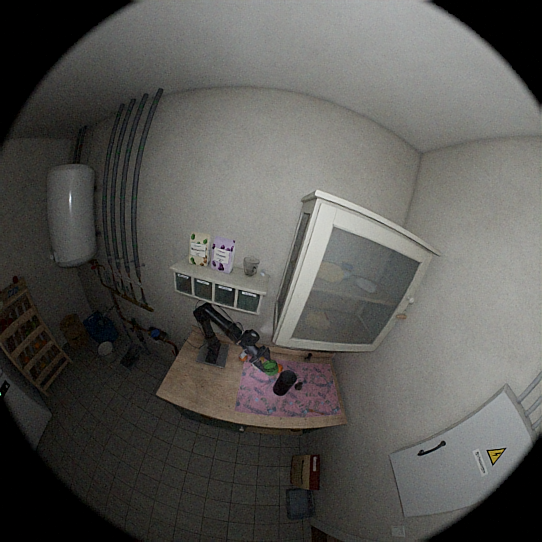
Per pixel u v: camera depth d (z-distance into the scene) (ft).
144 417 2.060
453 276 1.189
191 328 3.391
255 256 2.606
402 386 1.427
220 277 2.201
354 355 2.927
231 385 2.415
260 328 3.280
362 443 1.390
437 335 1.232
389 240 1.376
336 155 1.899
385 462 0.762
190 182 2.058
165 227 2.360
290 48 0.538
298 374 3.043
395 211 2.210
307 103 1.510
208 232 2.429
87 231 1.714
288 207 2.277
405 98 0.740
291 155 1.933
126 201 2.059
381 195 2.117
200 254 2.267
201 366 2.574
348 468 1.171
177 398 1.739
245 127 1.713
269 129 1.742
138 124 1.356
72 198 1.025
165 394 1.693
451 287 1.197
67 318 2.027
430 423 0.677
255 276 2.536
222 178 2.068
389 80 0.600
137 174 1.681
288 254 2.589
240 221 2.365
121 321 3.419
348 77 0.828
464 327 0.874
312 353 3.571
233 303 2.414
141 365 3.564
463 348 0.794
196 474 1.241
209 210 2.276
